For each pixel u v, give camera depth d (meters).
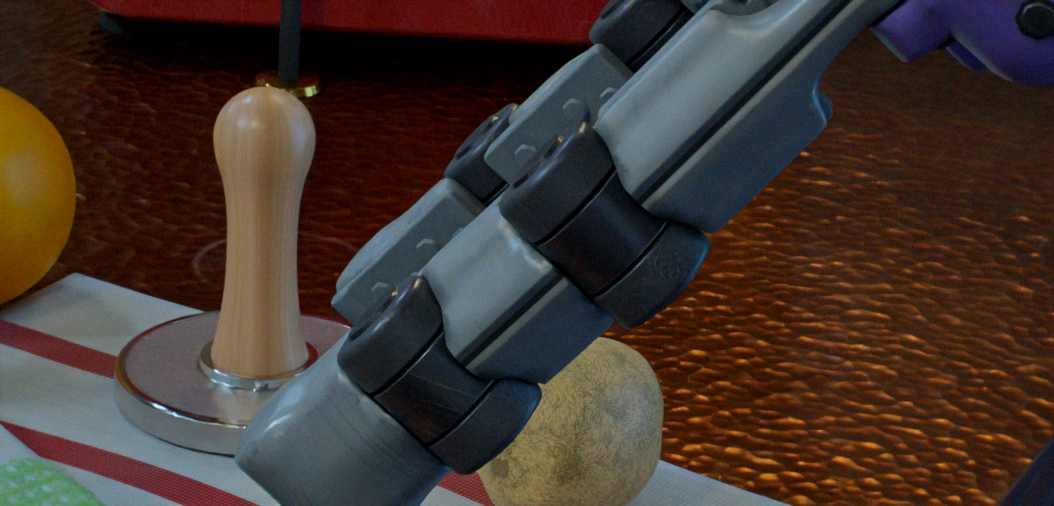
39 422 0.801
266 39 1.091
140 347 0.824
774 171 0.313
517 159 0.365
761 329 0.883
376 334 0.321
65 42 1.077
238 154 0.783
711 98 0.308
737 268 0.923
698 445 0.811
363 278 0.375
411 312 0.322
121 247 0.912
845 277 0.921
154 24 1.091
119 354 0.819
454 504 0.771
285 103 0.786
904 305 0.904
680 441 0.813
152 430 0.794
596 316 0.321
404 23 1.065
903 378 0.857
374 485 0.332
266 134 0.781
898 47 0.306
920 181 0.998
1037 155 1.026
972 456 0.815
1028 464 0.812
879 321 0.893
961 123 1.051
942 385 0.855
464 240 0.324
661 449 0.808
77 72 1.049
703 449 0.809
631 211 0.312
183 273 0.897
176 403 0.793
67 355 0.838
